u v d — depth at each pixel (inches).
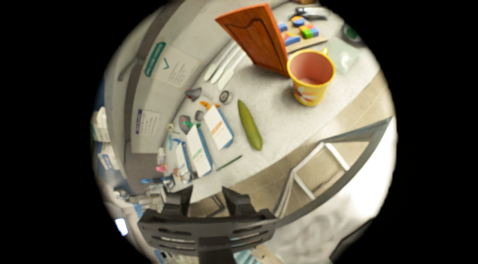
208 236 2.35
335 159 29.40
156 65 11.79
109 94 4.24
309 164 35.37
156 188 46.96
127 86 10.23
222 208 52.34
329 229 4.50
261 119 10.76
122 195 40.41
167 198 3.23
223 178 13.13
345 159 26.84
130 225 64.81
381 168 2.80
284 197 15.82
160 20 5.48
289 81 9.18
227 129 11.99
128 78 9.03
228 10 9.01
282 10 8.89
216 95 15.13
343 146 27.83
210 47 14.94
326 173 30.90
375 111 18.11
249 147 11.32
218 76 14.88
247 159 11.35
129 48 3.95
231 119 13.01
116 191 28.02
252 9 2.85
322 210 5.39
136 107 15.07
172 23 7.13
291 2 7.48
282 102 9.58
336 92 6.51
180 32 9.38
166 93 18.19
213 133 13.17
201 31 11.12
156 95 16.83
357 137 8.29
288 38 7.73
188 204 4.64
